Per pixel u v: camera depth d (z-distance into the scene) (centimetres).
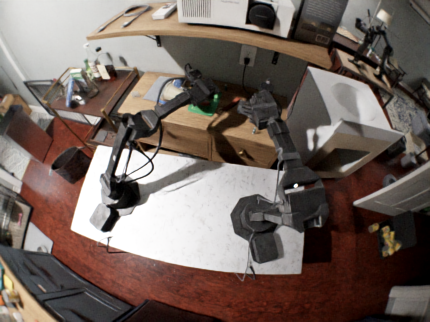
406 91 263.4
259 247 64.2
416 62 192.8
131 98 90.1
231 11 37.0
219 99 89.3
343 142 91.5
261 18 35.2
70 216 134.5
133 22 47.6
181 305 109.4
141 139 109.9
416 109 234.9
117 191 69.7
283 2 33.4
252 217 59.4
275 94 93.0
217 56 82.3
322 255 125.9
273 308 107.8
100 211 68.2
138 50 86.8
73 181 145.8
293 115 139.1
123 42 82.2
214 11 37.9
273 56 73.2
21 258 65.4
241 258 67.1
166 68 96.5
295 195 33.1
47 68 107.1
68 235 126.2
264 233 69.6
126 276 116.8
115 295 108.0
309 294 111.0
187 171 83.3
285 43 40.8
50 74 114.9
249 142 81.1
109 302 90.5
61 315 42.8
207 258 67.0
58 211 135.1
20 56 89.1
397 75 214.4
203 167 84.3
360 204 136.6
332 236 132.8
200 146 98.2
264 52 73.1
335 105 89.9
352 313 94.7
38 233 121.3
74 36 77.1
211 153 102.4
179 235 70.8
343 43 153.2
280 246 69.0
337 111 87.9
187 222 73.3
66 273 97.1
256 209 68.2
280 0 34.2
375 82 135.3
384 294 96.1
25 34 66.0
